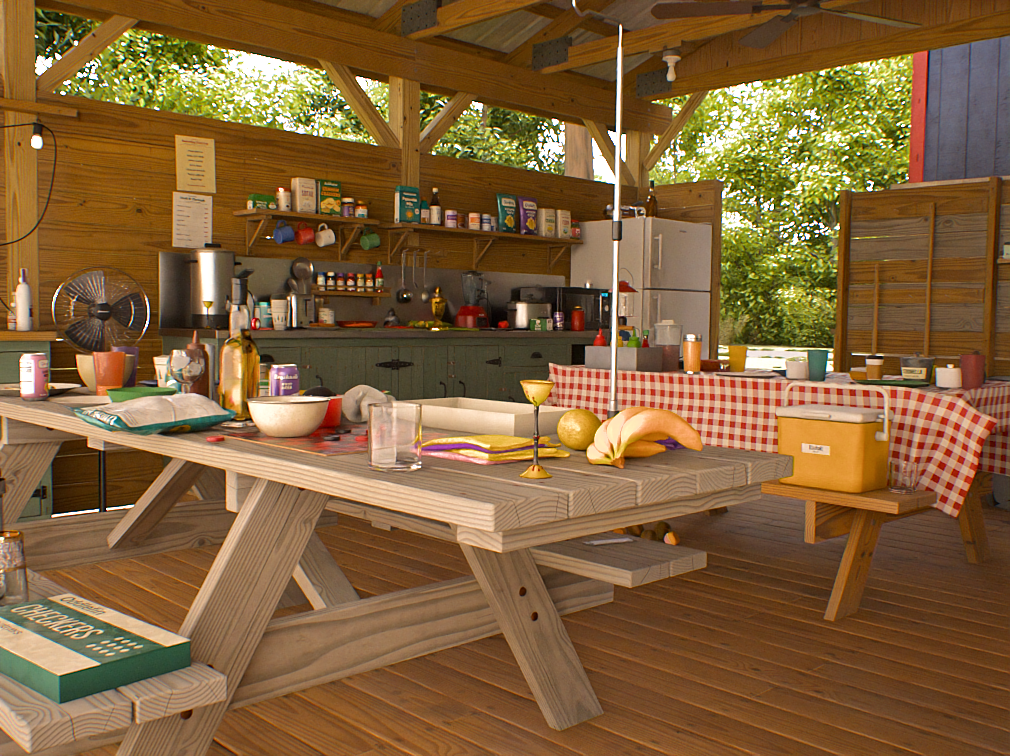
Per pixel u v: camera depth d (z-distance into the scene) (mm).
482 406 2263
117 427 1791
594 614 3338
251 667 1838
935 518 5089
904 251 6209
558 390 4598
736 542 4465
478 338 5861
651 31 6228
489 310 6688
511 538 1310
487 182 6640
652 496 1456
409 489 1353
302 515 1852
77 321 4837
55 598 1743
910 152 7495
